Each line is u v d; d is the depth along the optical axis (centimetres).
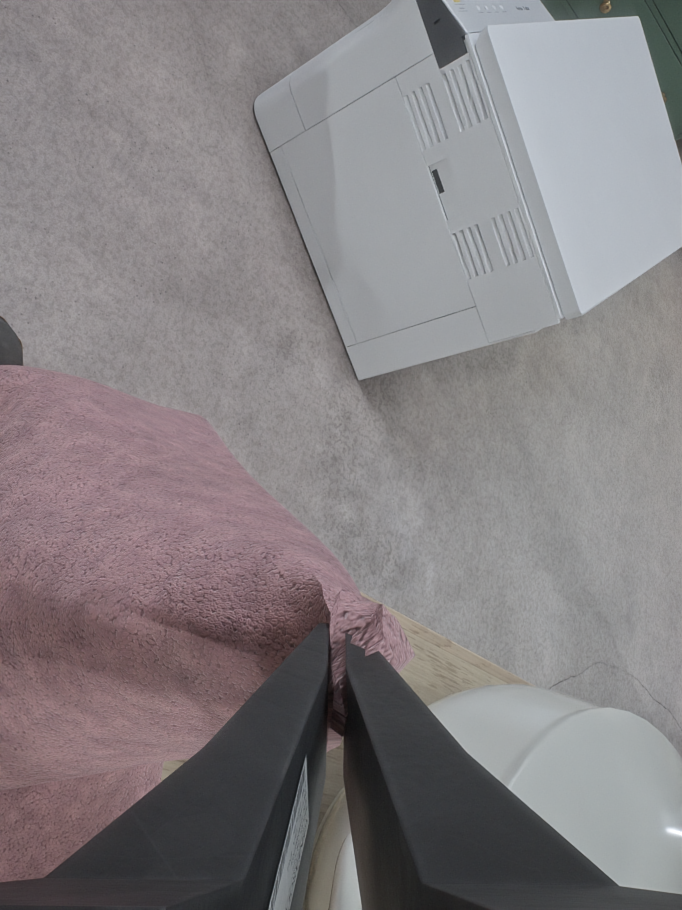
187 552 15.2
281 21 163.7
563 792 32.8
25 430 22.1
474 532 188.3
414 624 47.6
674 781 38.7
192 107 144.3
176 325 135.8
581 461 229.1
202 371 138.4
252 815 7.6
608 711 37.8
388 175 142.1
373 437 167.5
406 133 136.7
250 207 151.2
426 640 48.2
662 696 246.3
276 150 154.7
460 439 189.1
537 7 144.2
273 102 150.7
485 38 122.8
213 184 145.5
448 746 8.8
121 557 15.9
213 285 142.5
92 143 128.7
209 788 8.0
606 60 152.2
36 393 23.9
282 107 149.8
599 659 222.0
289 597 13.2
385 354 158.7
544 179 128.6
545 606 206.0
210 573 14.5
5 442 22.1
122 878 6.7
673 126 266.6
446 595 177.9
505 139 127.7
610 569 233.1
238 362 144.3
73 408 23.2
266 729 9.1
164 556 15.4
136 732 17.0
